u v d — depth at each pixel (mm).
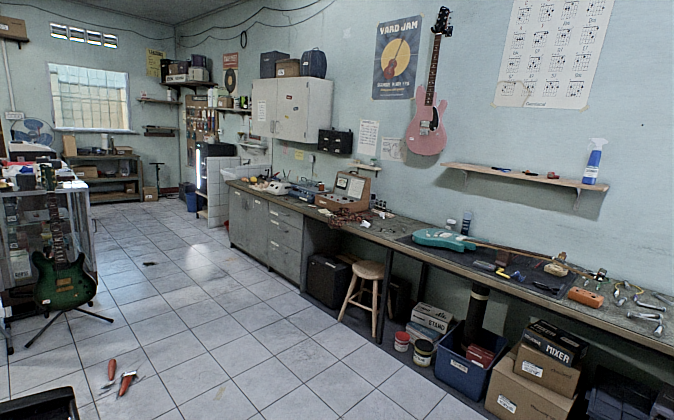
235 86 4369
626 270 1774
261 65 3486
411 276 2762
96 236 3841
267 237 3212
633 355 1797
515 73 2030
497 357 1946
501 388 1787
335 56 3059
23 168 2672
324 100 3084
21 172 2663
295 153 3650
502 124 2120
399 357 2233
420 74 2479
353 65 2922
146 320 2410
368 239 2261
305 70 3013
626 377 1680
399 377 2062
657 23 1580
